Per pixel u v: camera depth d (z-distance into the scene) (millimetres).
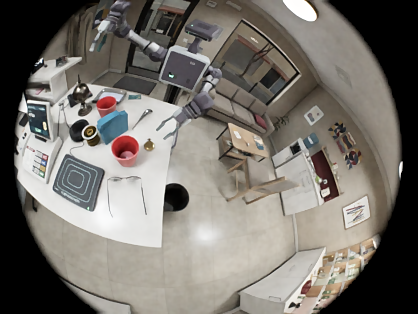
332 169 1506
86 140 330
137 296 399
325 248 1013
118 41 1192
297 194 1875
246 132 2011
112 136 400
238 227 1445
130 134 480
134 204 353
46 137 153
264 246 1428
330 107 1703
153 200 398
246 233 1441
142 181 413
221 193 1625
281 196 2270
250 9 900
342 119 1406
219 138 2228
